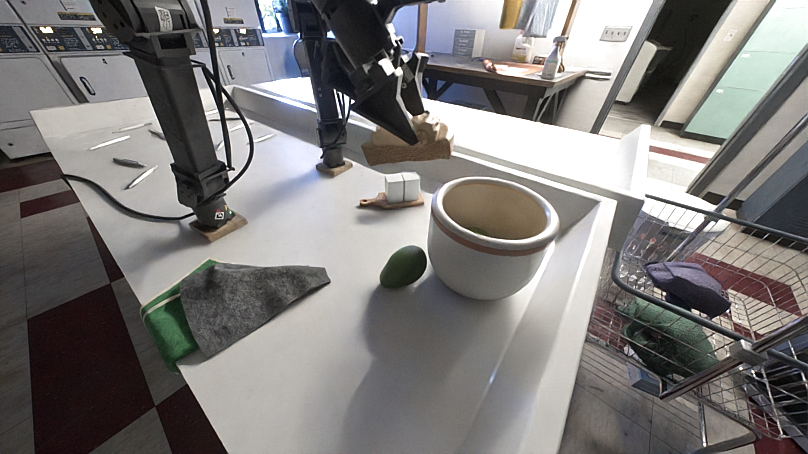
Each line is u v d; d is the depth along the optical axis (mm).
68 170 773
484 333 411
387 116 290
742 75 3203
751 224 953
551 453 236
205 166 479
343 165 821
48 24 2436
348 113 686
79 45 2519
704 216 1035
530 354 337
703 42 6764
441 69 2337
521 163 728
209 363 362
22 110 2434
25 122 2475
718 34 3461
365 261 524
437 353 383
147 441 941
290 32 4412
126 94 2836
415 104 359
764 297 1547
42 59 2402
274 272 458
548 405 266
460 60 2682
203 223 552
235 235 572
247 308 413
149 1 320
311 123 1075
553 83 1848
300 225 607
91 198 664
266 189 727
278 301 425
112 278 1499
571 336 326
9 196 2099
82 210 1987
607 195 630
